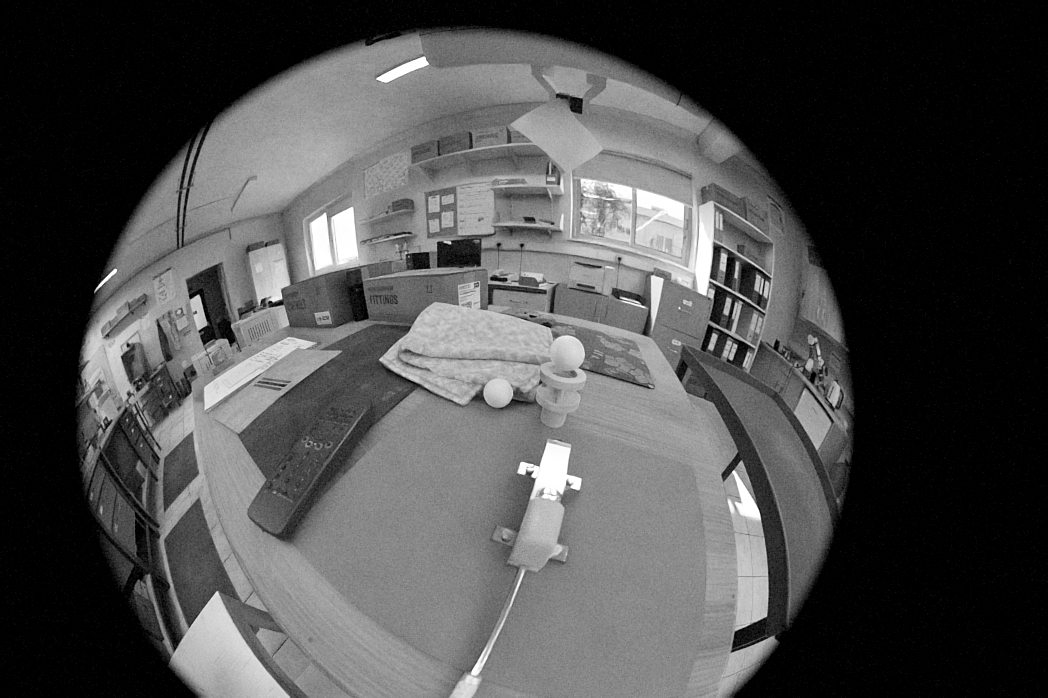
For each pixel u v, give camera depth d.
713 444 1.170
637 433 0.204
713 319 1.194
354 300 0.535
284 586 0.097
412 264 2.151
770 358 0.815
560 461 0.147
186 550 0.543
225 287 2.557
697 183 0.578
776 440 0.171
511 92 0.598
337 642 0.076
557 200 1.470
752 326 0.861
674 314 1.156
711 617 0.052
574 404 0.189
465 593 0.107
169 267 1.087
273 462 0.181
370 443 0.207
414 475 0.176
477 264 2.029
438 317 0.321
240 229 2.139
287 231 3.030
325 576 0.108
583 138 0.068
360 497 0.158
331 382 0.300
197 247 1.476
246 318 1.105
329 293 0.498
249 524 0.127
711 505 0.122
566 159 0.084
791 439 0.156
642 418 0.223
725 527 0.101
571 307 1.658
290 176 1.509
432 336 0.306
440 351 0.293
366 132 1.139
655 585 0.089
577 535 0.130
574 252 1.697
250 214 2.010
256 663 0.087
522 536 0.095
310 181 1.957
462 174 1.619
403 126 1.184
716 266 0.886
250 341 1.126
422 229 2.212
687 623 0.058
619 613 0.083
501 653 0.077
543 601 0.099
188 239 1.164
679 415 0.224
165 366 1.689
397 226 2.294
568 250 1.712
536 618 0.092
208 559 0.581
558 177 1.236
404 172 1.768
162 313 1.346
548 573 0.113
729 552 0.082
